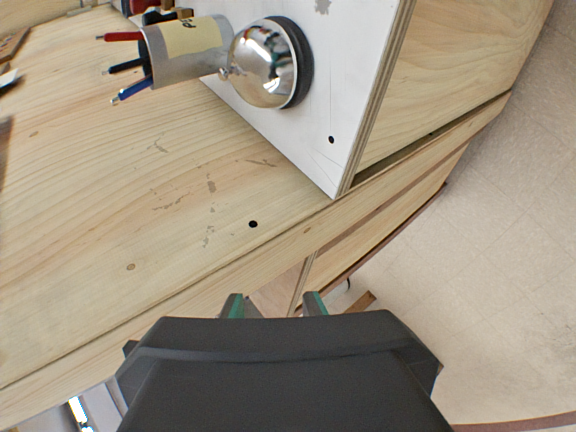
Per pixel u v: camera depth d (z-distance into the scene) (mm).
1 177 207
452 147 510
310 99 221
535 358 961
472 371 1363
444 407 1744
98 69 397
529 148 754
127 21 639
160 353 71
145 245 198
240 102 315
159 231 209
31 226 182
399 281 1610
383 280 1733
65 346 131
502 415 1239
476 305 1194
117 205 217
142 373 70
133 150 266
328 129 220
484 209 994
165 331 82
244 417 51
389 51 154
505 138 814
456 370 1481
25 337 123
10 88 341
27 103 309
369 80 168
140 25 565
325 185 257
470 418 1522
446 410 1737
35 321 134
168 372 64
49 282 157
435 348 1575
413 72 218
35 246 171
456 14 195
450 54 243
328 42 178
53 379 132
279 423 50
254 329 89
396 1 126
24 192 203
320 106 215
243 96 216
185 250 202
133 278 178
